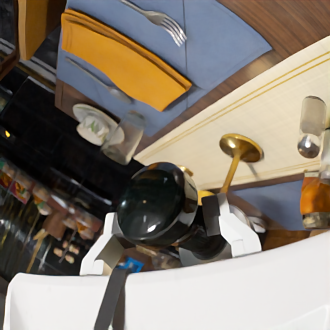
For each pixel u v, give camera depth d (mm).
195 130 554
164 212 117
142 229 119
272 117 401
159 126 606
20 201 2945
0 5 1334
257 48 290
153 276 109
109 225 147
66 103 736
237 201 828
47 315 99
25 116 2270
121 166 2605
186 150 662
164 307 96
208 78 390
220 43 315
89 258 131
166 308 96
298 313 77
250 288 93
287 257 98
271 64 307
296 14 210
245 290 93
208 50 337
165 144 685
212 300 94
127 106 589
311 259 93
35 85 2346
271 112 392
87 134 742
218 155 608
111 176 2548
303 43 245
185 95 457
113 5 317
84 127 667
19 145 2194
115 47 385
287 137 426
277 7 218
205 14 279
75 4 332
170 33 330
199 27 304
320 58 247
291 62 283
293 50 265
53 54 1907
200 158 667
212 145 579
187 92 447
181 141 629
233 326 83
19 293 109
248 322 83
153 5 296
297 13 208
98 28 357
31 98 2316
